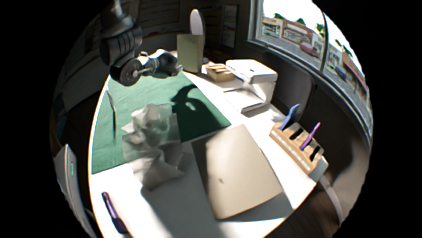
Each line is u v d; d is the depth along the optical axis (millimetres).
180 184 245
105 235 117
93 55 1477
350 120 555
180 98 432
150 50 1966
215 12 1471
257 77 327
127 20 150
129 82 267
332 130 776
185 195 230
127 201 202
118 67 231
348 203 433
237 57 1597
